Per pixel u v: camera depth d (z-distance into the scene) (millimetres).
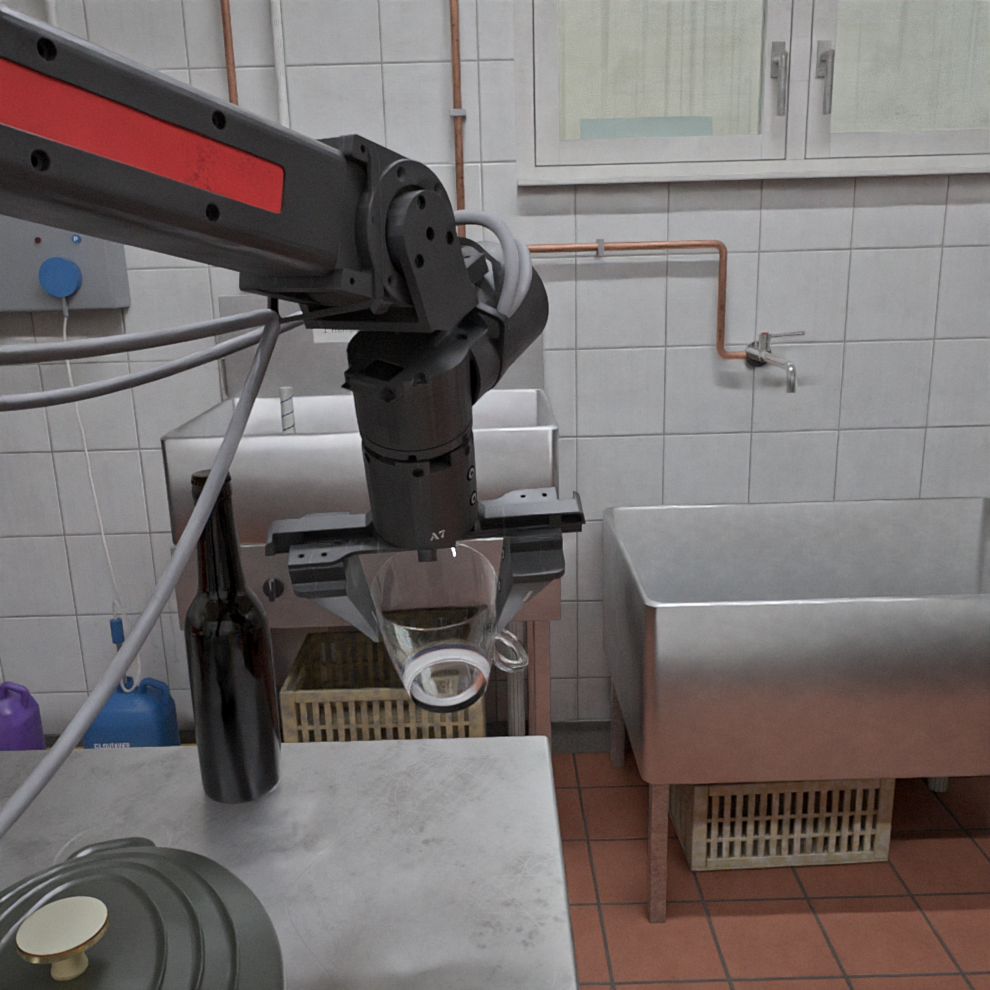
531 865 566
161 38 1920
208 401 2110
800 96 1976
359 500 1653
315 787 655
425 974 483
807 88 1972
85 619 2240
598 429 2133
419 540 478
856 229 2026
